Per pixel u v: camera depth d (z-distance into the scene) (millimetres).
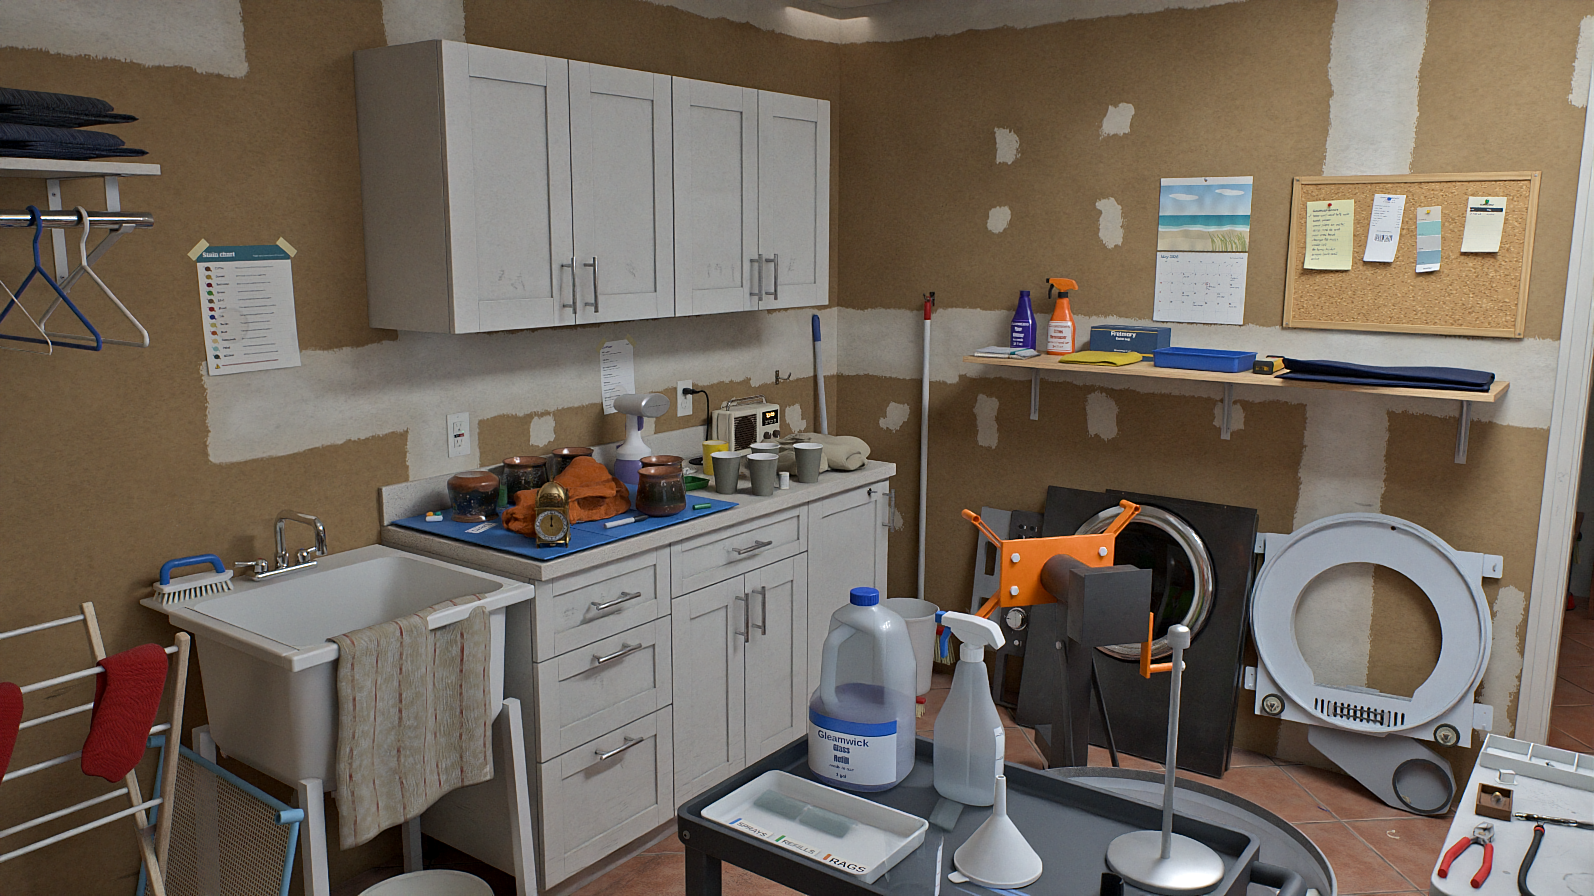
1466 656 3312
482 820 2906
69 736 2447
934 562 4421
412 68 2675
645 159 3161
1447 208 3263
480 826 2914
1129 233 3812
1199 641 3672
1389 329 3385
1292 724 3717
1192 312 3723
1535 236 3159
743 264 3526
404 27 2900
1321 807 3432
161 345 2513
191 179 2527
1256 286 3601
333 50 2756
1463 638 3318
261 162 2646
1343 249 3433
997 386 4166
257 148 2635
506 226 2812
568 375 3454
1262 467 3664
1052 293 3997
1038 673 3964
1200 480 3784
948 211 4187
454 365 3125
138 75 2419
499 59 2735
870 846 1613
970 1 4029
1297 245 3506
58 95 2048
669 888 2995
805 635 3561
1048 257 3987
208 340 2591
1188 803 2404
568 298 2983
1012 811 1717
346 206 2825
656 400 3437
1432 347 3341
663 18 3612
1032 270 4028
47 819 2099
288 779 2338
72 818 2469
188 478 2589
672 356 3805
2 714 1809
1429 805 3396
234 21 2565
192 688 2646
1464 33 3192
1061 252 3958
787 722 3547
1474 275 3247
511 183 2811
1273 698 3589
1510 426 3254
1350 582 3557
